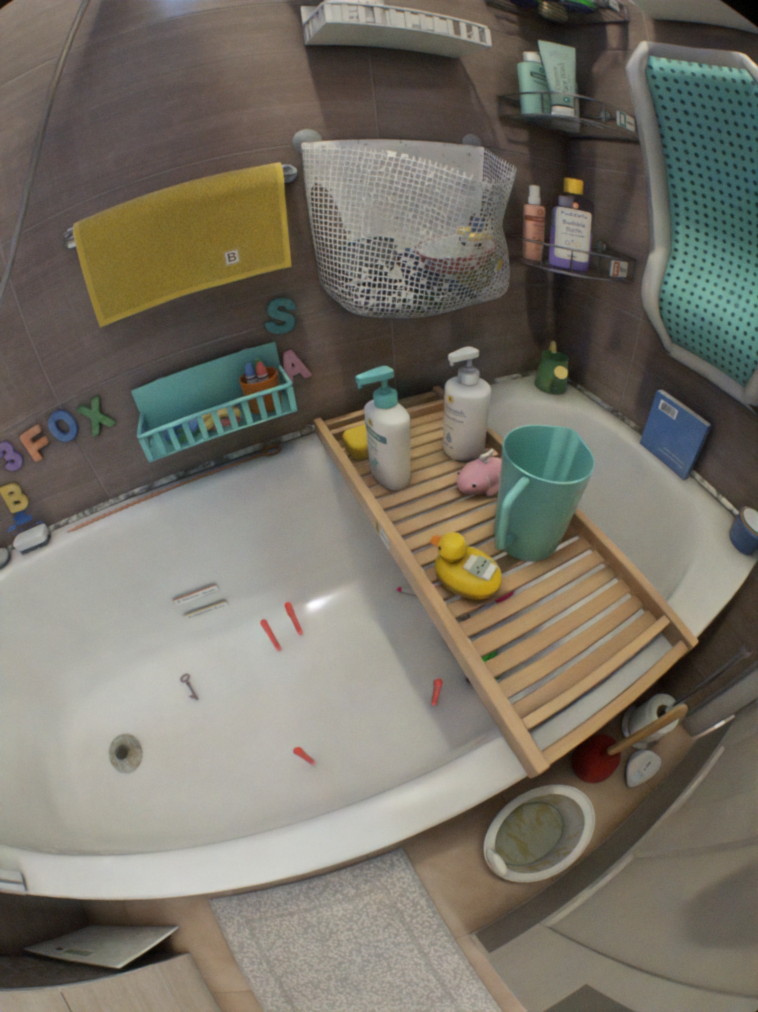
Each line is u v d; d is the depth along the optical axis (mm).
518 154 515
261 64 287
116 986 199
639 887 307
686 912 169
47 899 384
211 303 554
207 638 921
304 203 495
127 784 652
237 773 693
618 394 760
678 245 395
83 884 235
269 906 567
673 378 601
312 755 721
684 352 513
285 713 790
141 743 728
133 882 254
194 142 356
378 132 436
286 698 815
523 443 501
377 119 417
